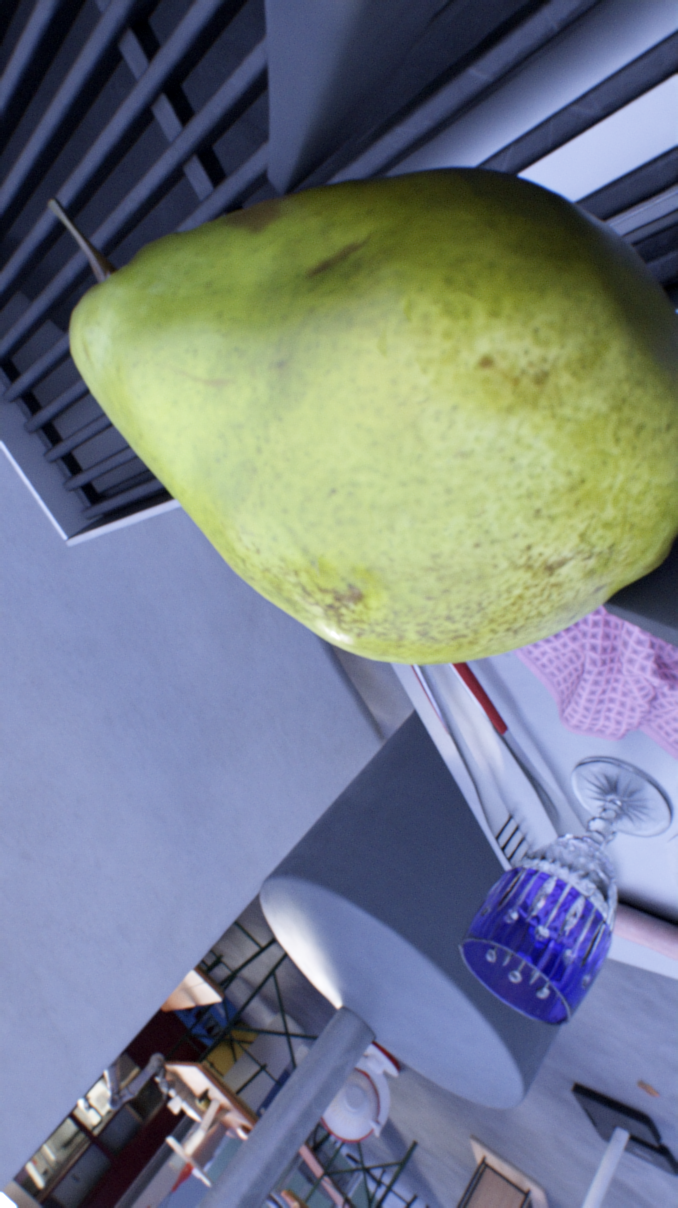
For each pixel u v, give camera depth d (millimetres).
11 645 1415
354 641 107
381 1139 5748
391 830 1007
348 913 938
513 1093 949
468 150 338
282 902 1064
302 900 1008
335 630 106
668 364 89
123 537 1571
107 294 100
